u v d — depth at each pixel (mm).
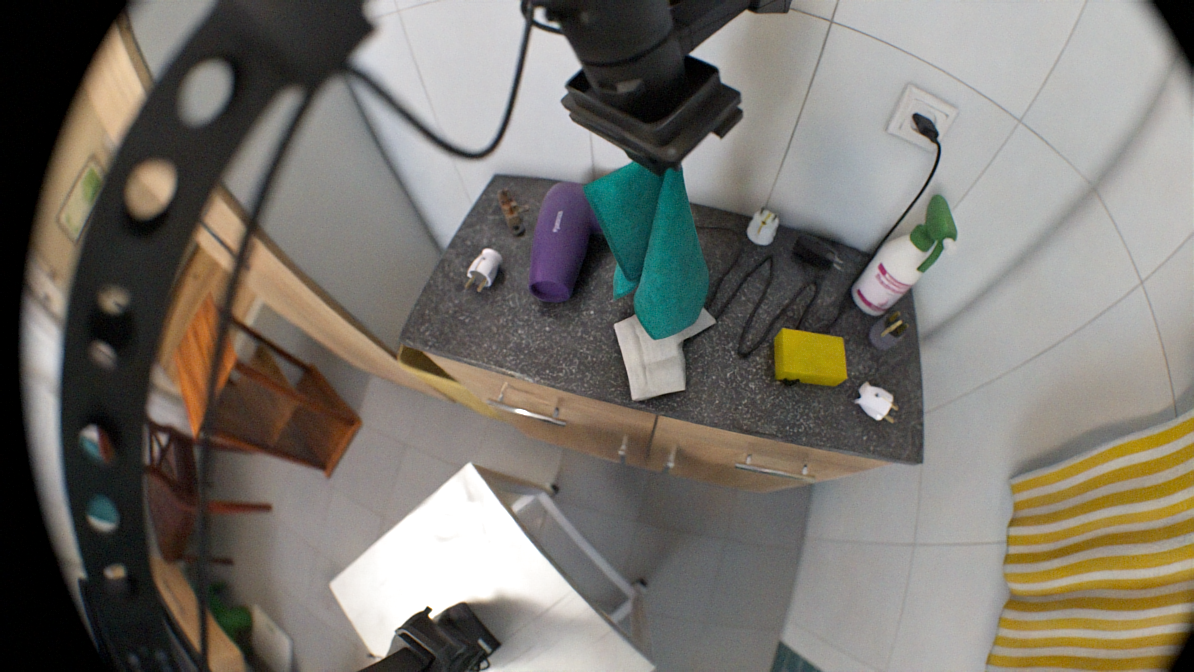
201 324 666
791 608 1015
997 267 492
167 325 1411
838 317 529
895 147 401
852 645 632
